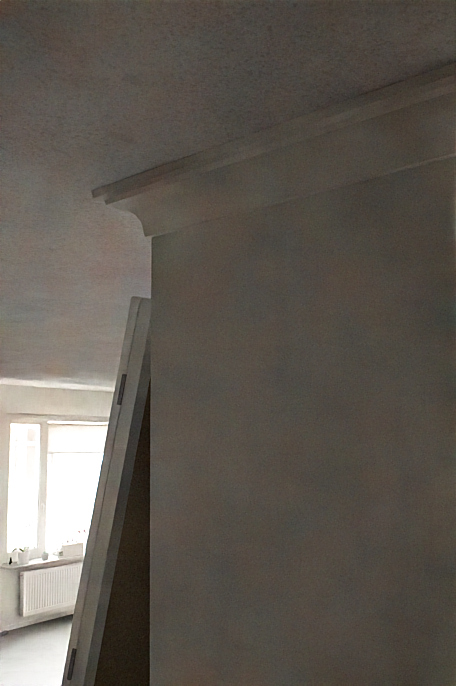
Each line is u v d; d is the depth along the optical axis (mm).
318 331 402
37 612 6792
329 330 398
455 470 343
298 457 401
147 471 519
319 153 403
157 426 474
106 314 978
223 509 431
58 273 742
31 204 529
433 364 356
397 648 350
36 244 634
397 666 349
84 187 496
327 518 384
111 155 441
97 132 408
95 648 501
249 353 432
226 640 417
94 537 507
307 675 380
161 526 461
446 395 350
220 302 452
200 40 316
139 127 403
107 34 310
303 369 406
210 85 356
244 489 422
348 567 373
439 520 345
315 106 380
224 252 455
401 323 370
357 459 377
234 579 419
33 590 6789
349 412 384
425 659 341
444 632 336
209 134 413
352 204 398
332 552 380
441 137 363
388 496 363
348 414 384
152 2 288
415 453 357
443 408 350
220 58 331
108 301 890
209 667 423
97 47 320
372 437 373
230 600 419
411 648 346
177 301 476
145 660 551
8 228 586
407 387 364
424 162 371
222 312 450
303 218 418
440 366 354
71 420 7662
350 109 370
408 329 367
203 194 461
